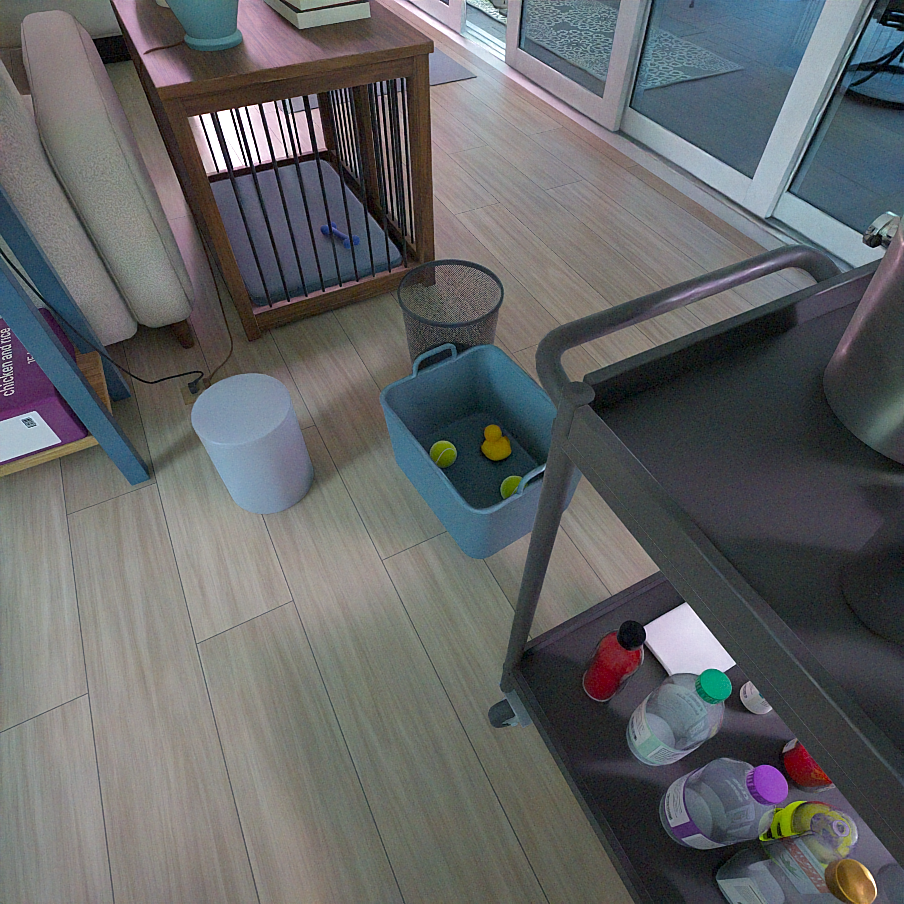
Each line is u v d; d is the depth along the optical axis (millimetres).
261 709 1071
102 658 1127
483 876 919
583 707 870
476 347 1367
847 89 2864
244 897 900
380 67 1350
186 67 1233
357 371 1631
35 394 1152
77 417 1215
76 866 923
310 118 1364
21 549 1274
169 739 1039
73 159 1194
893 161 2447
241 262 1820
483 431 1486
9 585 1221
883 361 395
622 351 1691
